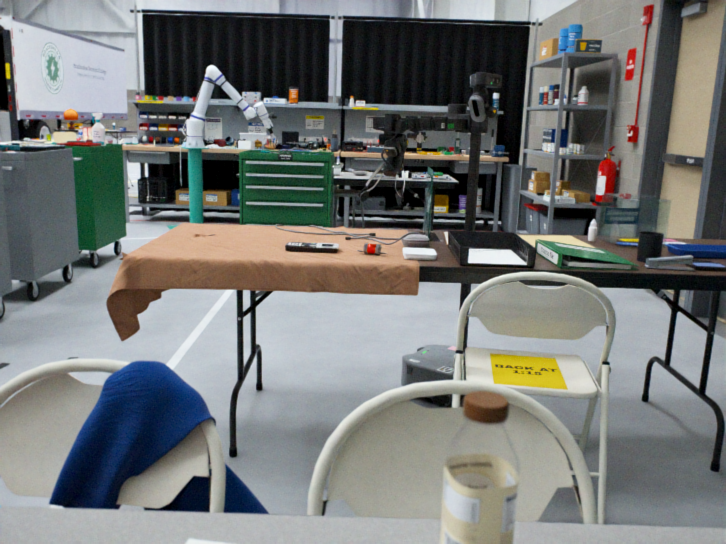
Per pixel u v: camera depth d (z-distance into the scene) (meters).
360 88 8.006
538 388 1.976
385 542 0.752
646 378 3.013
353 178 5.496
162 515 0.789
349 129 7.954
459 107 2.918
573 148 6.363
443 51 7.919
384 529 0.776
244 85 8.044
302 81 7.995
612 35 5.976
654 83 5.091
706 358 2.505
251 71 7.980
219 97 8.032
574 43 5.923
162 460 1.091
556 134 5.876
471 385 1.064
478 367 2.139
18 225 4.148
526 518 1.055
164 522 0.776
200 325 3.938
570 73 6.933
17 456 1.109
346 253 2.377
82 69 22.112
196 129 6.967
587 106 5.825
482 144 7.985
